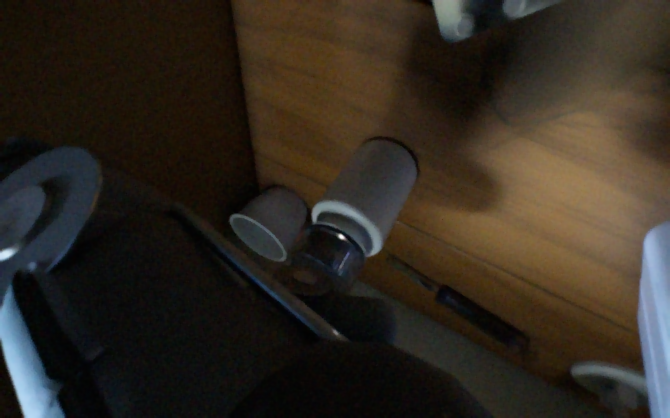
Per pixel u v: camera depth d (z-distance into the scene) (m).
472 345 0.374
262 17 0.193
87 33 0.133
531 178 0.180
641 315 0.161
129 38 0.150
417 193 0.235
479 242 0.239
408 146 0.208
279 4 0.181
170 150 0.208
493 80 0.153
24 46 0.117
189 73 0.192
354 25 0.168
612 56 0.124
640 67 0.123
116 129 0.166
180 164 0.223
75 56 0.133
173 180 0.224
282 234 0.295
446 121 0.181
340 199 0.171
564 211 0.184
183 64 0.185
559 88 0.141
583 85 0.136
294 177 0.304
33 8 0.114
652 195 0.154
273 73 0.221
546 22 0.127
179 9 0.166
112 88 0.154
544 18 0.126
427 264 0.296
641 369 0.250
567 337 0.269
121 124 0.167
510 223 0.211
